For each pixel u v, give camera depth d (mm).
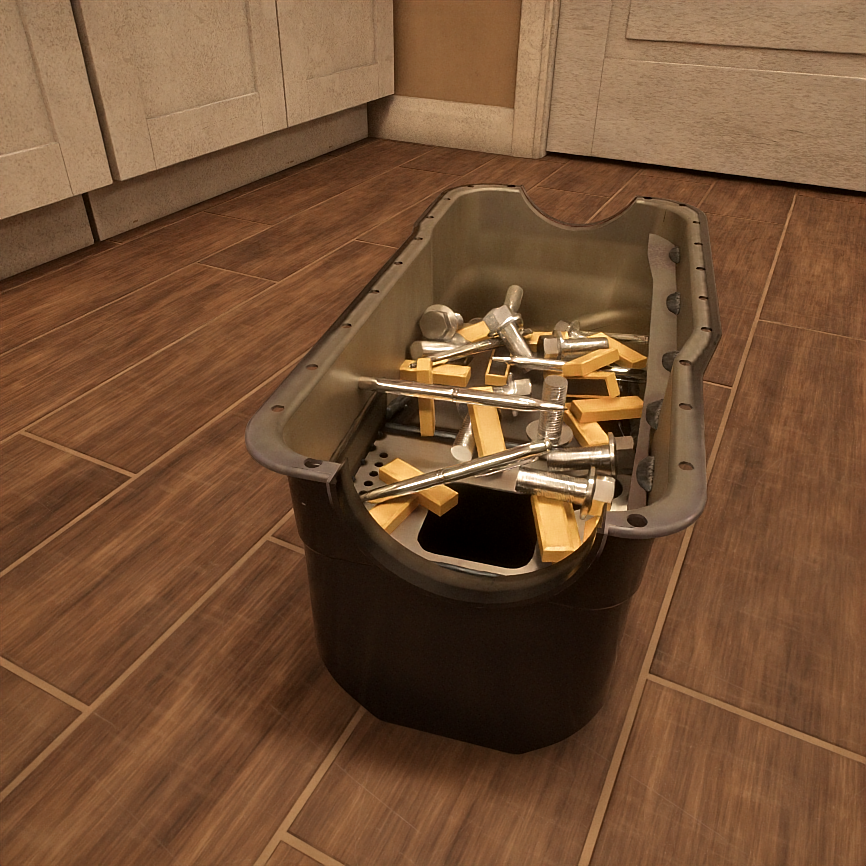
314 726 445
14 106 883
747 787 416
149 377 788
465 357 575
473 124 1594
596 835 394
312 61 1360
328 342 428
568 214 1262
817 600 534
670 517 303
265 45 1227
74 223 1077
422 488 431
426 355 555
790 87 1321
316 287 992
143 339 861
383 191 1362
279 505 615
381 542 349
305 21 1312
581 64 1461
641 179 1447
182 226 1189
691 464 334
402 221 1222
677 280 608
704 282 509
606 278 713
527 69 1482
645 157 1496
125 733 439
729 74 1354
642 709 457
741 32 1314
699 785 416
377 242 1138
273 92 1276
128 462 662
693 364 411
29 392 760
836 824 399
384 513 431
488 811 403
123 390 765
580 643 364
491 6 1465
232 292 975
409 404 548
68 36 912
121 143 1025
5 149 888
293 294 972
